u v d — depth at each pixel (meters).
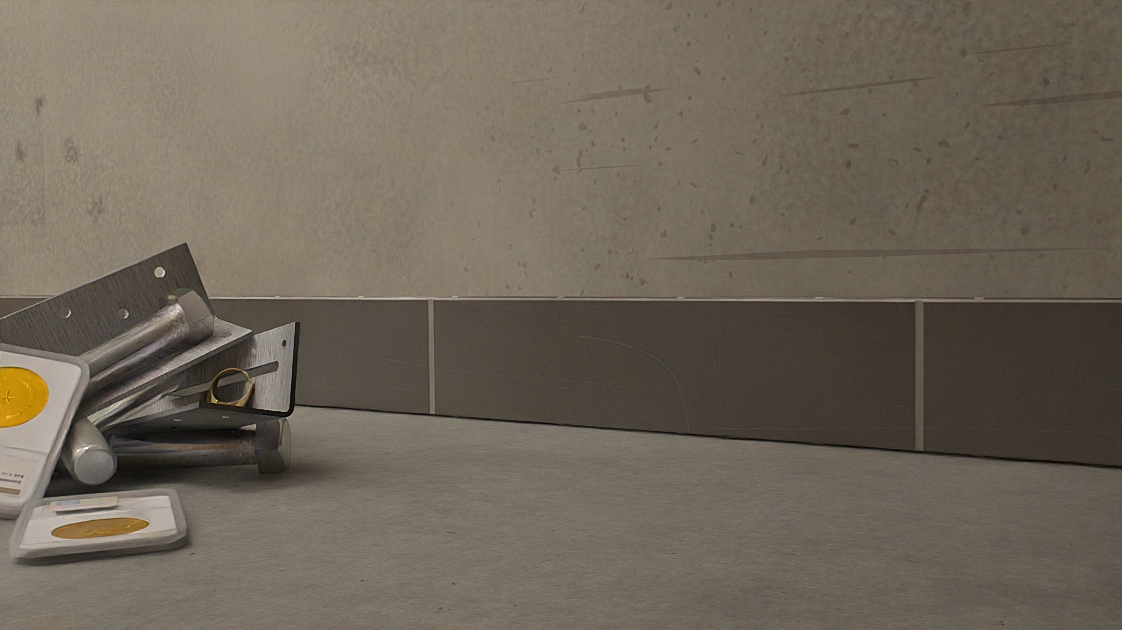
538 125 0.682
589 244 0.665
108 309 0.529
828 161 0.585
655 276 0.642
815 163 0.589
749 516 0.421
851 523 0.407
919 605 0.307
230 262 0.834
